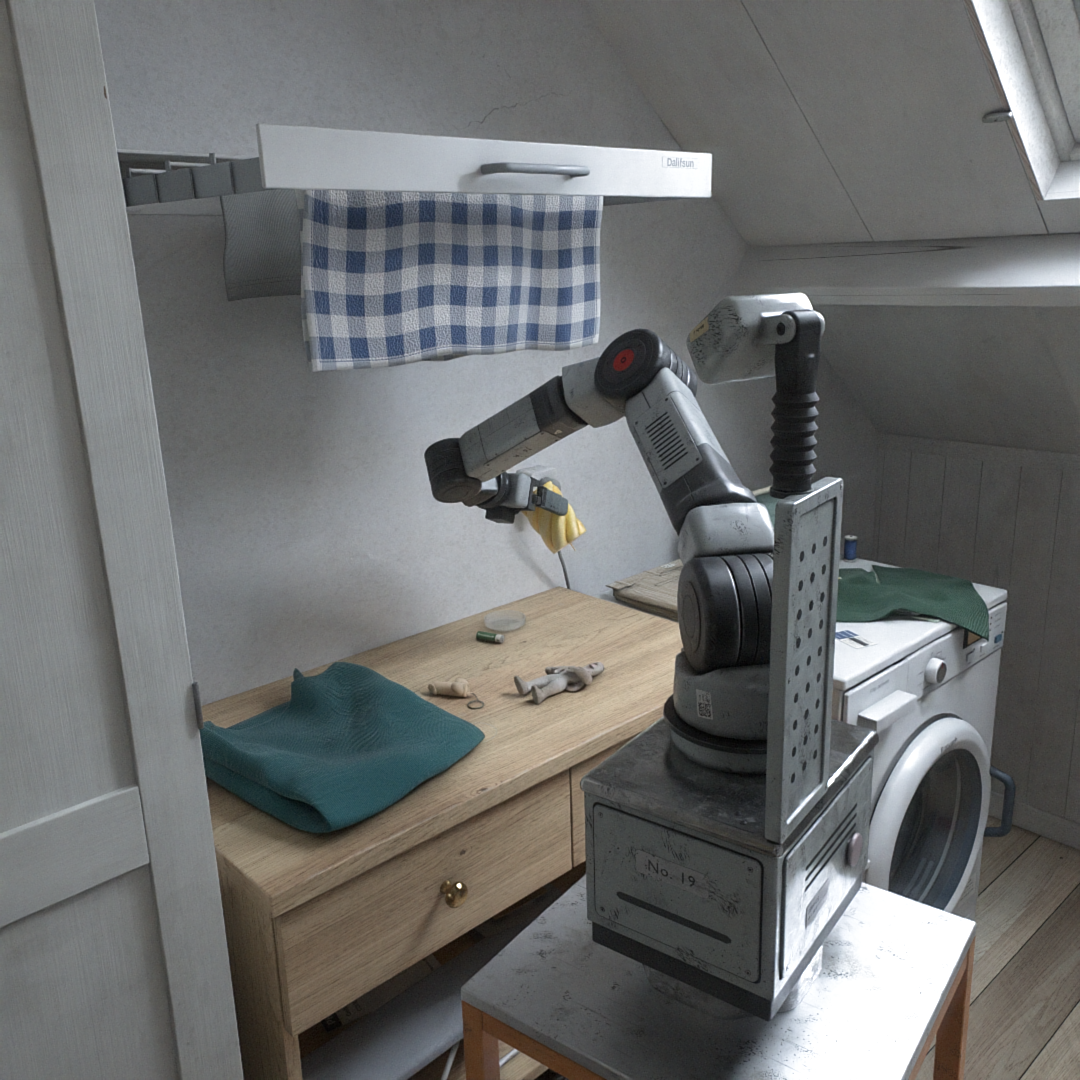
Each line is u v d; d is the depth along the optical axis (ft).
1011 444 8.097
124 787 2.906
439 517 5.714
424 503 5.622
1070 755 8.347
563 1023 3.229
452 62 5.231
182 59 4.313
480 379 5.736
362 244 3.806
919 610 5.947
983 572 8.554
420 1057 4.334
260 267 4.252
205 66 4.382
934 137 5.455
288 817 3.817
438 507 5.696
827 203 6.363
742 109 5.931
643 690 4.899
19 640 2.639
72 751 2.788
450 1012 4.570
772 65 5.509
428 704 4.545
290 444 4.983
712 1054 3.091
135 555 2.779
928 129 5.423
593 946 3.576
